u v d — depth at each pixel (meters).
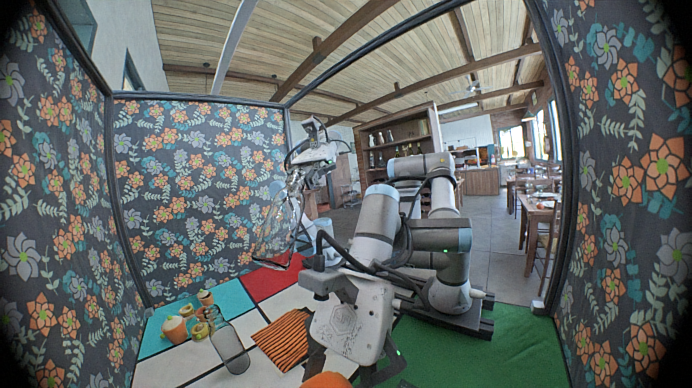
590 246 0.172
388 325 0.166
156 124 0.515
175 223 0.570
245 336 0.395
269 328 0.425
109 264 0.299
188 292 0.570
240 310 0.509
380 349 0.146
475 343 0.282
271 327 0.429
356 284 0.199
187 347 0.324
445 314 0.357
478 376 0.209
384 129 2.733
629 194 0.097
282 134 0.977
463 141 6.439
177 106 0.572
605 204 0.143
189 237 0.607
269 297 0.588
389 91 3.819
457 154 7.621
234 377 0.265
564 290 0.233
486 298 0.367
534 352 0.201
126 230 0.423
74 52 0.162
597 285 0.137
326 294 0.140
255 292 0.621
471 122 6.054
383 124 2.492
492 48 2.001
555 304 0.249
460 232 0.241
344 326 0.172
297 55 2.161
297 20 1.520
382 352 0.165
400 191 0.444
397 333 0.375
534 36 1.512
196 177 0.644
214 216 0.695
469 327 0.297
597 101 0.136
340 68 0.645
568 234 0.240
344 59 0.601
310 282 0.146
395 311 0.457
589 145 0.175
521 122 4.716
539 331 0.236
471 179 4.916
